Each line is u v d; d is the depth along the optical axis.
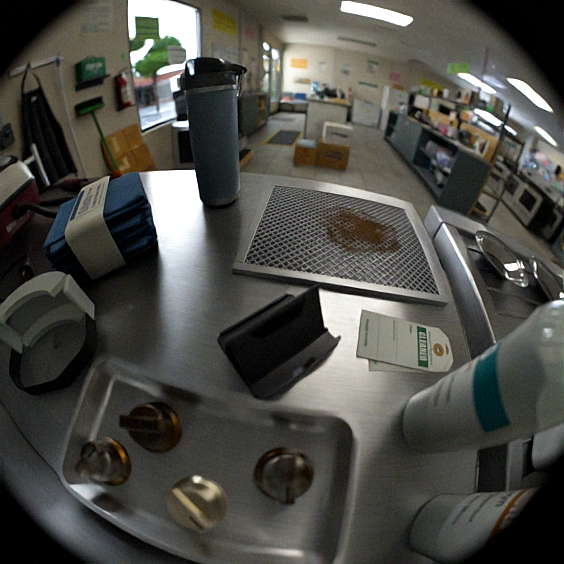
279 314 0.191
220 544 0.084
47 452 0.101
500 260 0.324
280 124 4.993
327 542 0.084
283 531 0.098
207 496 0.102
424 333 0.222
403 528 0.087
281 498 0.098
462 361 0.196
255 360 0.179
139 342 0.208
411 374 0.192
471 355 0.236
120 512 0.081
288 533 0.097
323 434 0.156
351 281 0.263
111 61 0.905
